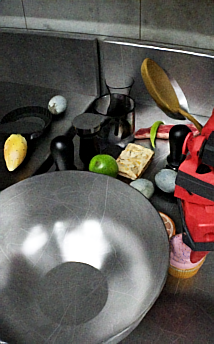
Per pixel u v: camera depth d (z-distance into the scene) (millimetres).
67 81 845
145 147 689
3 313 410
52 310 440
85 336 402
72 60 797
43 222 502
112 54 747
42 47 802
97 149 626
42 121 769
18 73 886
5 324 394
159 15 675
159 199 584
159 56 708
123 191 454
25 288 456
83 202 497
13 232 477
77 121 591
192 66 695
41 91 872
